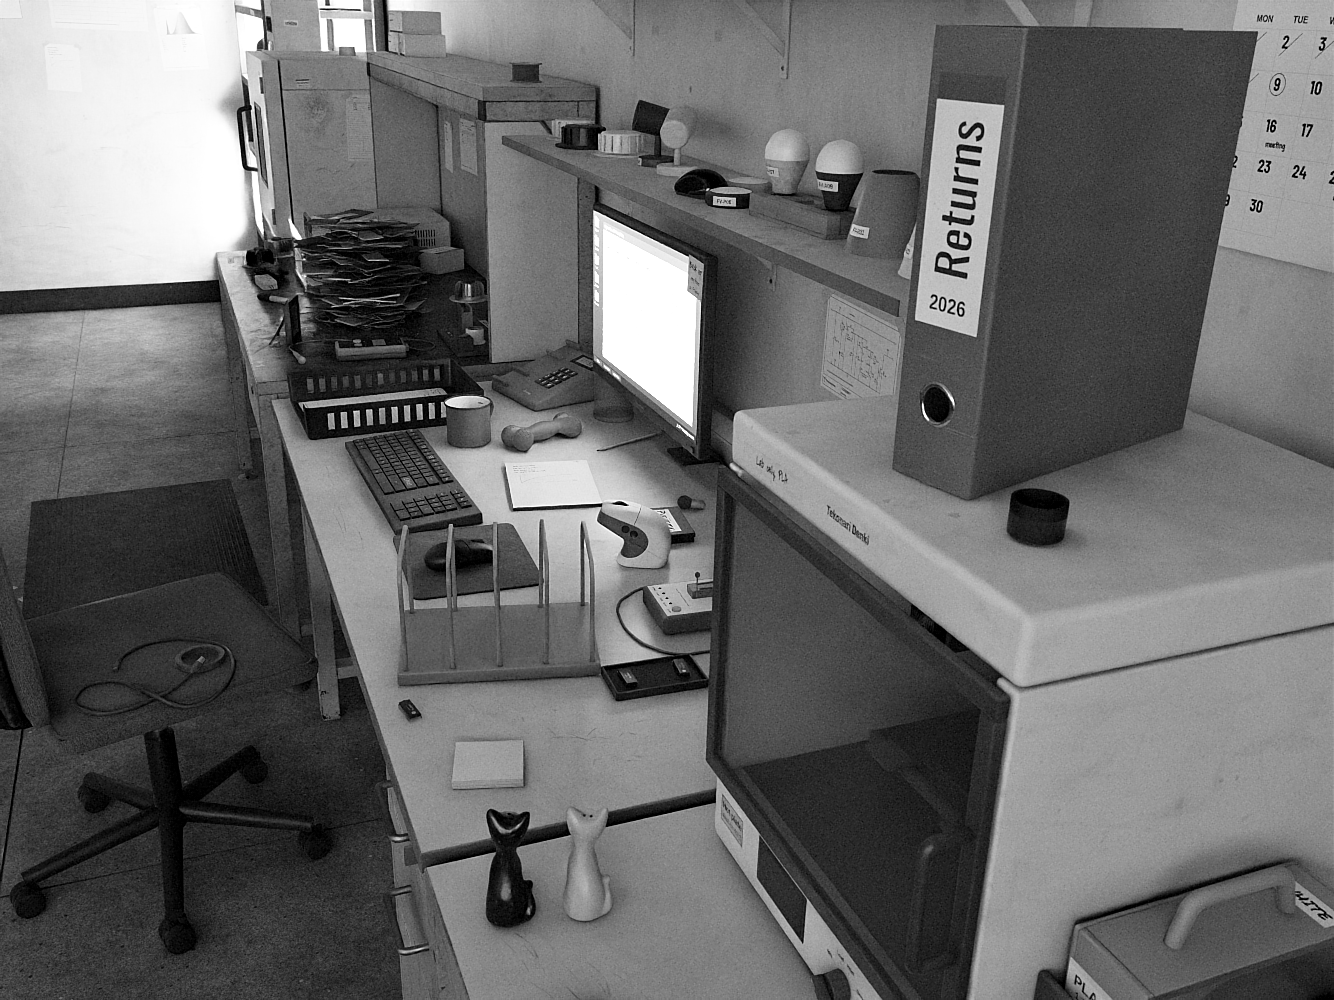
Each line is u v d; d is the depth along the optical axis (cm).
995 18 142.5
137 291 633.2
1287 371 110.7
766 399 210.8
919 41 157.0
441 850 123.3
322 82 394.1
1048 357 89.8
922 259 87.9
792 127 190.8
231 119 622.0
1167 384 101.8
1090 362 93.5
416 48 362.2
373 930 218.8
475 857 122.2
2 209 598.5
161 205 624.1
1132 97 86.3
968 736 112.8
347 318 309.0
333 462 222.9
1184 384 103.5
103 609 229.0
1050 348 89.6
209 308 636.3
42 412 476.4
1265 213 110.3
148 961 210.5
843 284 132.2
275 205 402.2
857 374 181.2
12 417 470.1
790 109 190.7
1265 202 110.2
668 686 151.4
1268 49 108.0
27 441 446.1
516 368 266.0
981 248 83.4
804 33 183.9
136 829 227.5
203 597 234.5
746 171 207.5
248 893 226.9
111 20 587.1
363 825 246.2
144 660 212.0
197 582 240.2
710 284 189.2
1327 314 106.2
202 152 622.4
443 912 114.8
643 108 209.8
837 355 186.1
